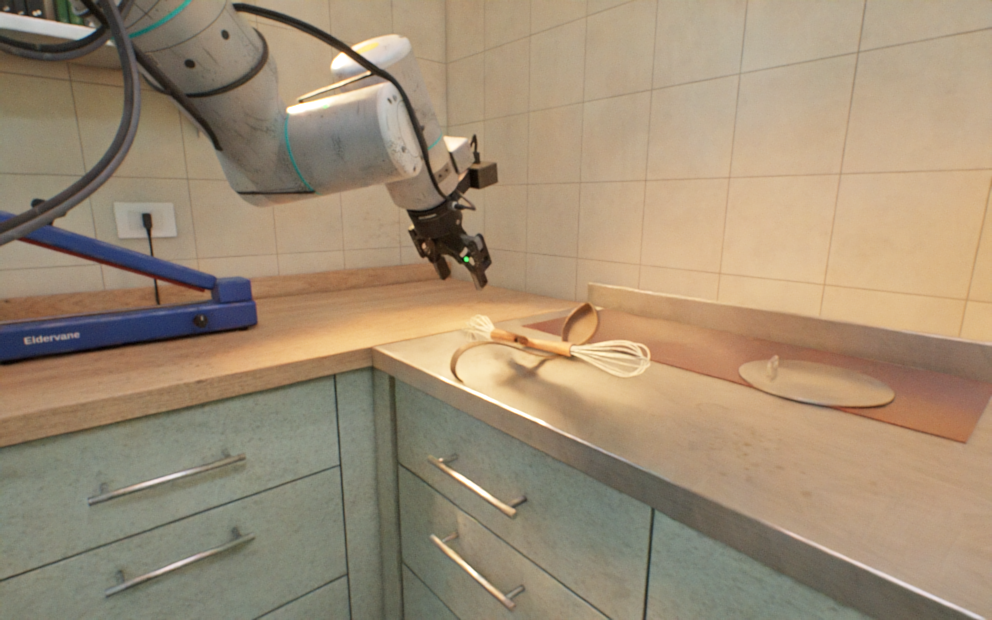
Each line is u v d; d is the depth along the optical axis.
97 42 0.343
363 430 1.008
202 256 1.327
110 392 0.721
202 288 1.031
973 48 0.761
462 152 0.690
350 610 1.064
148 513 0.781
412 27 1.604
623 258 1.280
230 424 0.838
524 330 1.087
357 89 0.576
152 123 1.212
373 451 1.031
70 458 0.706
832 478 0.506
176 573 0.822
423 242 0.821
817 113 0.922
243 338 1.010
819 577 0.408
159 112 1.217
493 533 0.779
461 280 1.783
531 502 0.698
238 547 0.881
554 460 0.652
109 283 1.209
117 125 1.170
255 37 0.475
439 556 0.913
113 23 0.322
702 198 1.105
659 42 1.130
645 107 1.177
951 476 0.511
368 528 1.054
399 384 0.938
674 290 1.186
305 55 1.410
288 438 0.907
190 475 0.771
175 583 0.823
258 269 1.423
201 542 0.839
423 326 1.117
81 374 0.795
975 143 0.773
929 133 0.811
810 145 0.938
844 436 0.598
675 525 0.528
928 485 0.494
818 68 0.912
